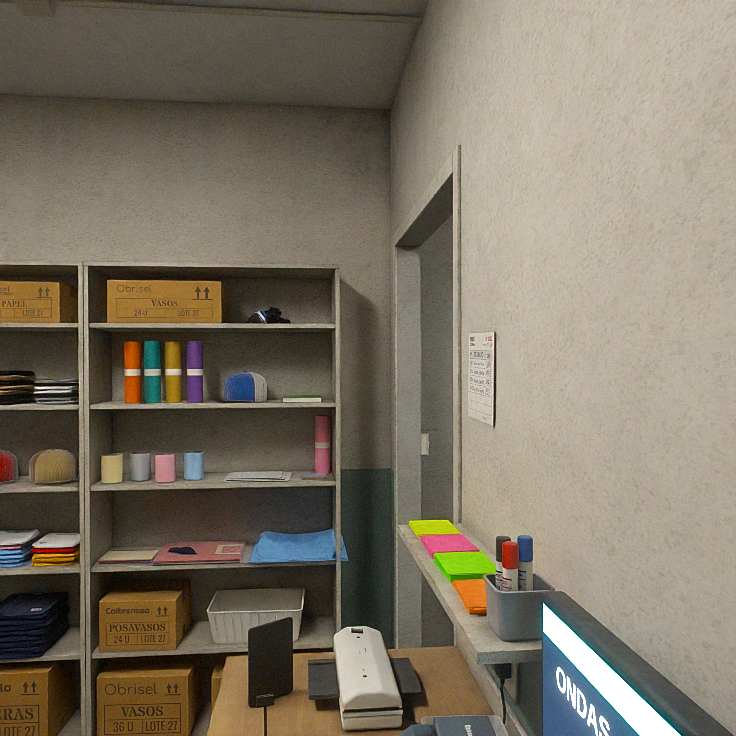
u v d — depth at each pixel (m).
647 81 0.798
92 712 2.623
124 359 2.912
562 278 1.057
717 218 0.666
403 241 2.739
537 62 1.164
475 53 1.570
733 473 0.643
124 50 2.467
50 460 2.697
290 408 2.989
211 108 2.953
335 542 2.753
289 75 2.683
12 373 2.620
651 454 0.792
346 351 3.023
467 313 1.654
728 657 0.651
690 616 0.714
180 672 2.677
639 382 0.819
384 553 3.048
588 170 0.961
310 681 1.459
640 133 0.815
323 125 3.005
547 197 1.120
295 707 1.414
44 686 2.596
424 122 2.207
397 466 2.839
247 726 1.340
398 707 1.321
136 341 2.733
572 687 0.803
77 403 2.697
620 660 0.696
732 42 0.642
